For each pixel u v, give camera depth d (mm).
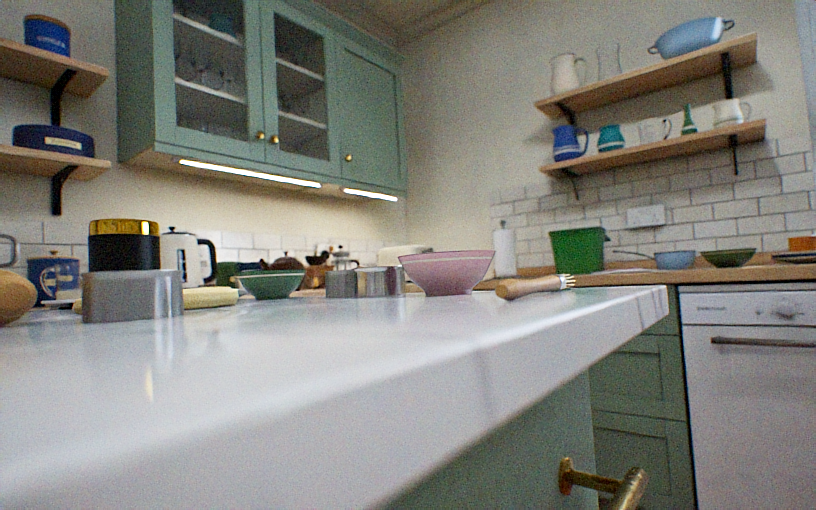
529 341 157
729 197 1783
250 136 1636
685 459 1378
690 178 1869
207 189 1828
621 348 1498
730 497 1300
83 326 287
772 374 1240
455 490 243
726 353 1307
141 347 155
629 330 283
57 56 1267
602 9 2110
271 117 1716
